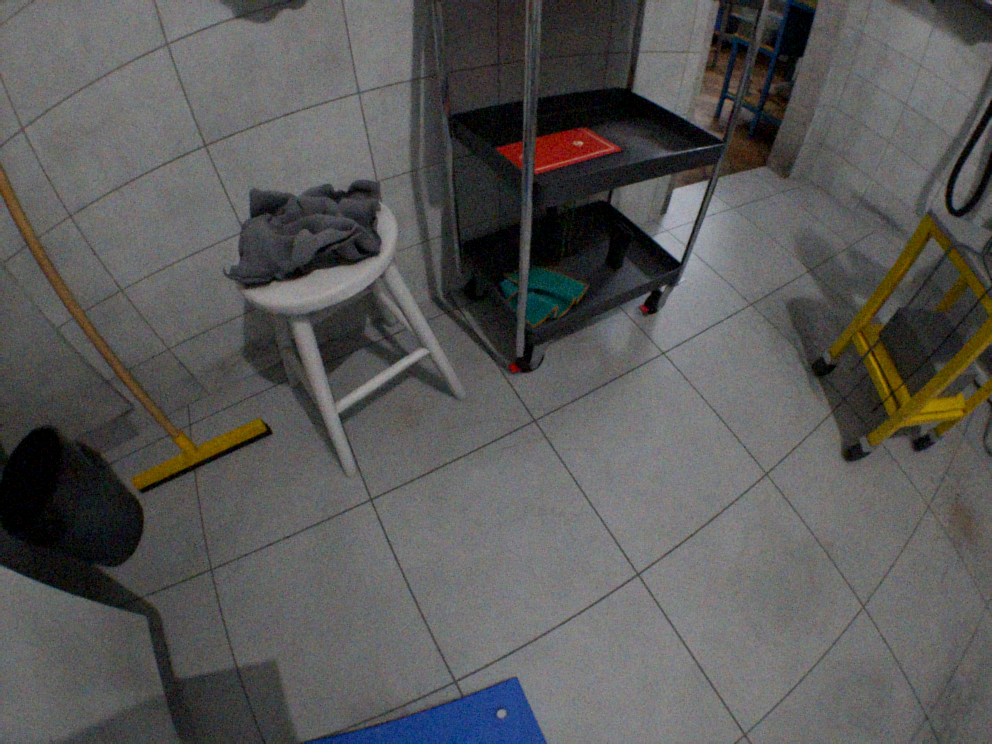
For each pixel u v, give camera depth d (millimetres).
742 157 1781
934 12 695
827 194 1631
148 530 792
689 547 781
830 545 749
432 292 1181
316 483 880
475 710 610
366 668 661
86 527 610
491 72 778
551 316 953
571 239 1137
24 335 579
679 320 1139
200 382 974
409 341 1109
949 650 526
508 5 676
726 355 1065
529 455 916
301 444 935
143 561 747
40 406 697
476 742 576
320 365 694
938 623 578
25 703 208
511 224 1135
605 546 794
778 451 894
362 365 1066
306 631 696
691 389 1005
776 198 1563
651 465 892
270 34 533
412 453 923
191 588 725
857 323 840
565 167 728
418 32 651
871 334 822
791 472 860
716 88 2462
